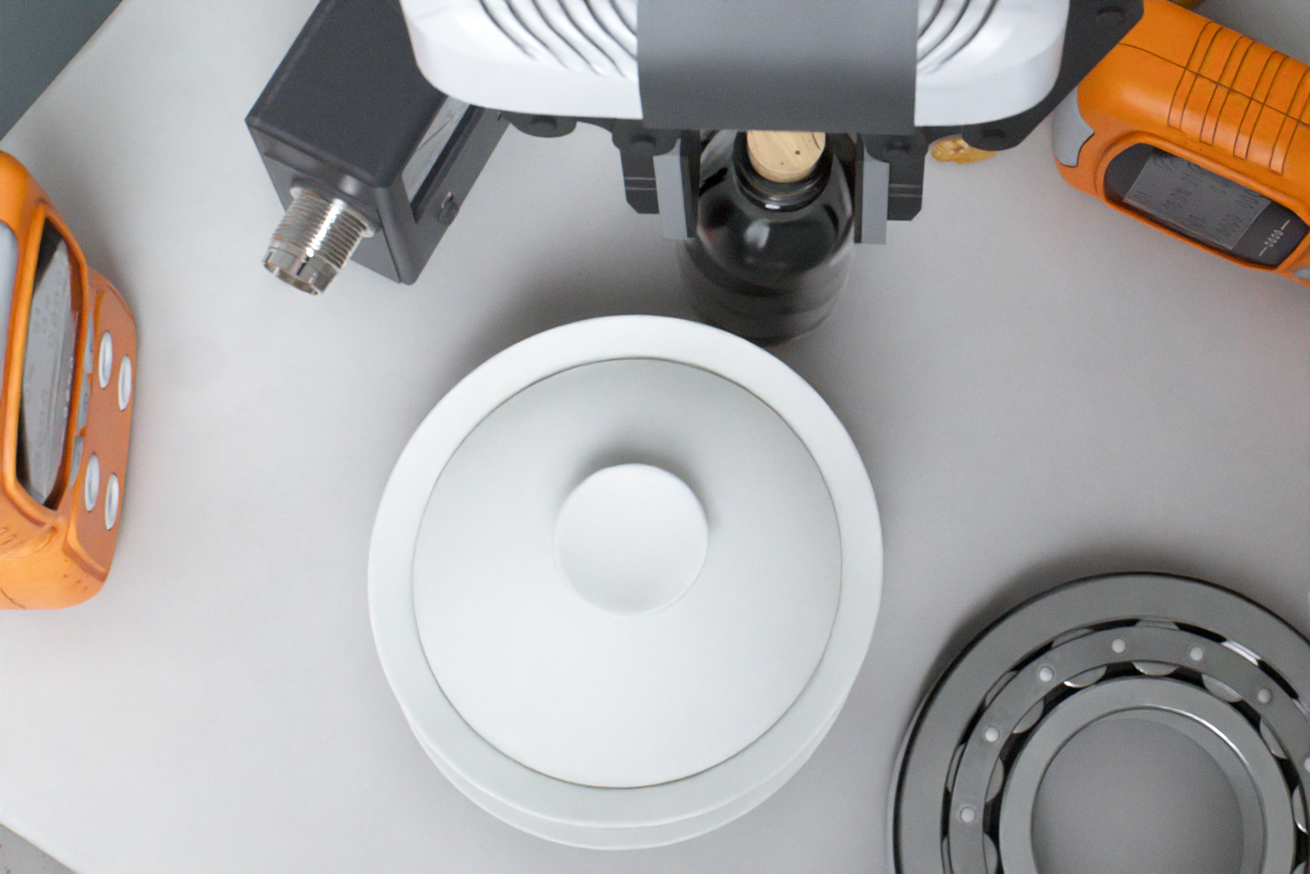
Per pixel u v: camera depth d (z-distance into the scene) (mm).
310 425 586
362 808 563
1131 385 615
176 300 590
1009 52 356
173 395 584
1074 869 580
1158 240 627
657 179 512
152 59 606
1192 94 567
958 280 617
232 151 602
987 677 569
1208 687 579
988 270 619
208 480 579
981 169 626
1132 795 586
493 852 564
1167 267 625
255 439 583
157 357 586
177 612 570
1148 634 578
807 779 577
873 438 602
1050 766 586
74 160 596
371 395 589
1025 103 369
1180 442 613
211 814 559
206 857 556
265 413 585
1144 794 587
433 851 562
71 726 560
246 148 603
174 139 601
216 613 571
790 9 351
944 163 625
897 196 526
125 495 576
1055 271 621
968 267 618
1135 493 607
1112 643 577
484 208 606
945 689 567
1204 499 609
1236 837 587
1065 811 583
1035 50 358
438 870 561
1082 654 575
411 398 590
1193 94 567
